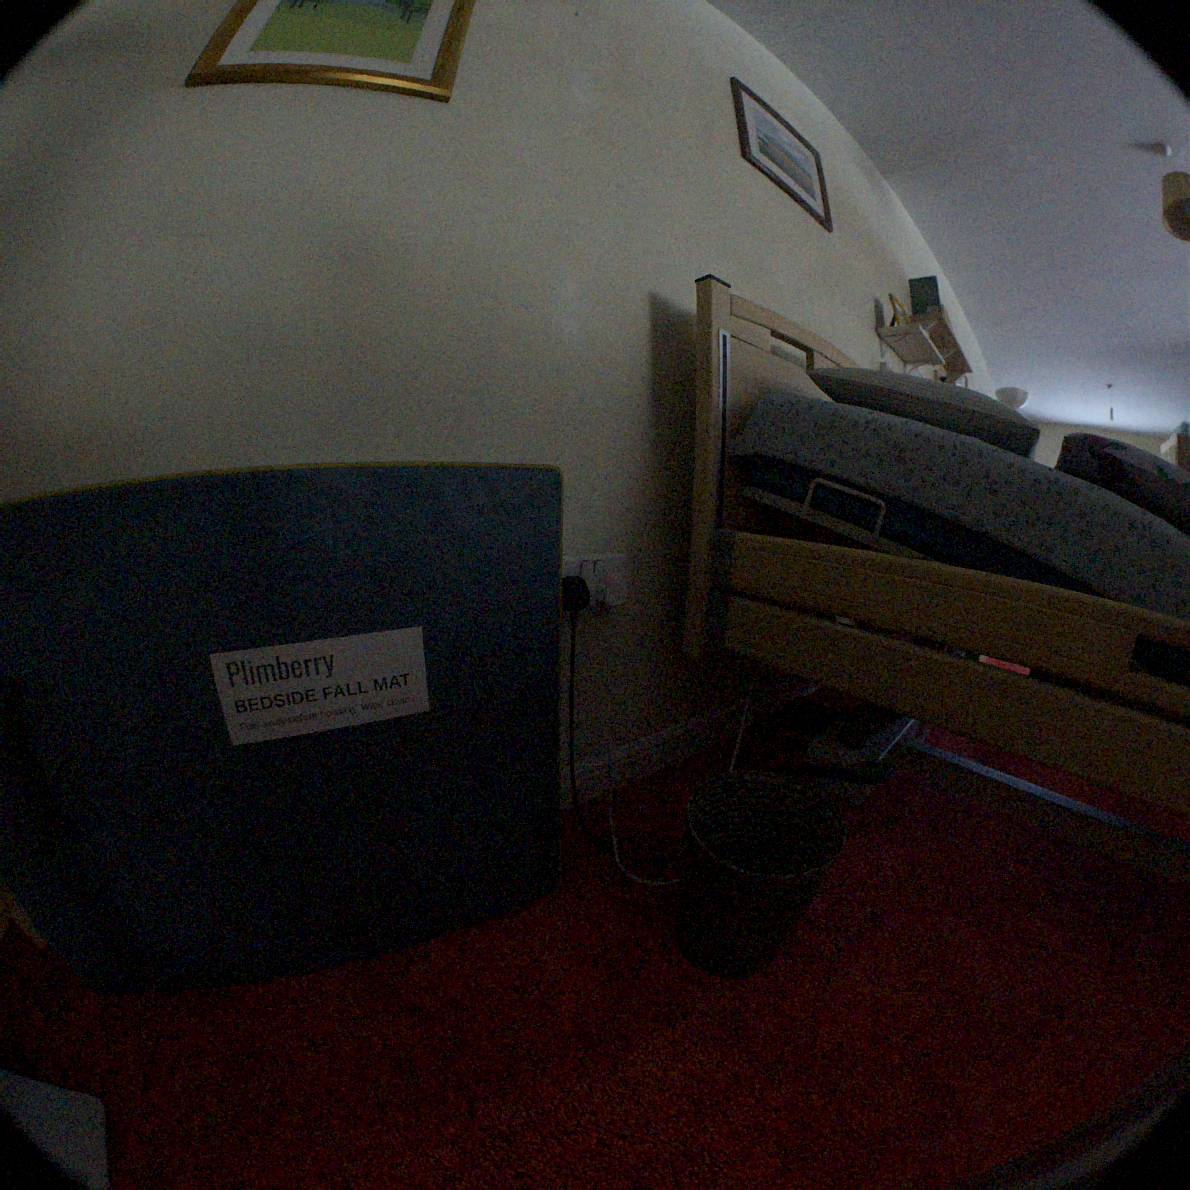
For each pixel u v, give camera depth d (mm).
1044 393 3063
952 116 661
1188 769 145
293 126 293
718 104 650
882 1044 278
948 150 860
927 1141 126
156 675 263
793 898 368
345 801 383
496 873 512
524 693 482
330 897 384
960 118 648
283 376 413
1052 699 303
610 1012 390
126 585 238
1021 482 349
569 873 632
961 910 439
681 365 748
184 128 201
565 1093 280
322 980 374
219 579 288
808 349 808
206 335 343
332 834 379
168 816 274
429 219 450
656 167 614
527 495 435
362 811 395
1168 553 199
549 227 546
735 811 544
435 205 447
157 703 265
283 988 342
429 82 345
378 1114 219
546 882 568
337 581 348
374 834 407
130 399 307
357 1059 280
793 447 615
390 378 489
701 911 423
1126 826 268
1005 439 433
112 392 289
